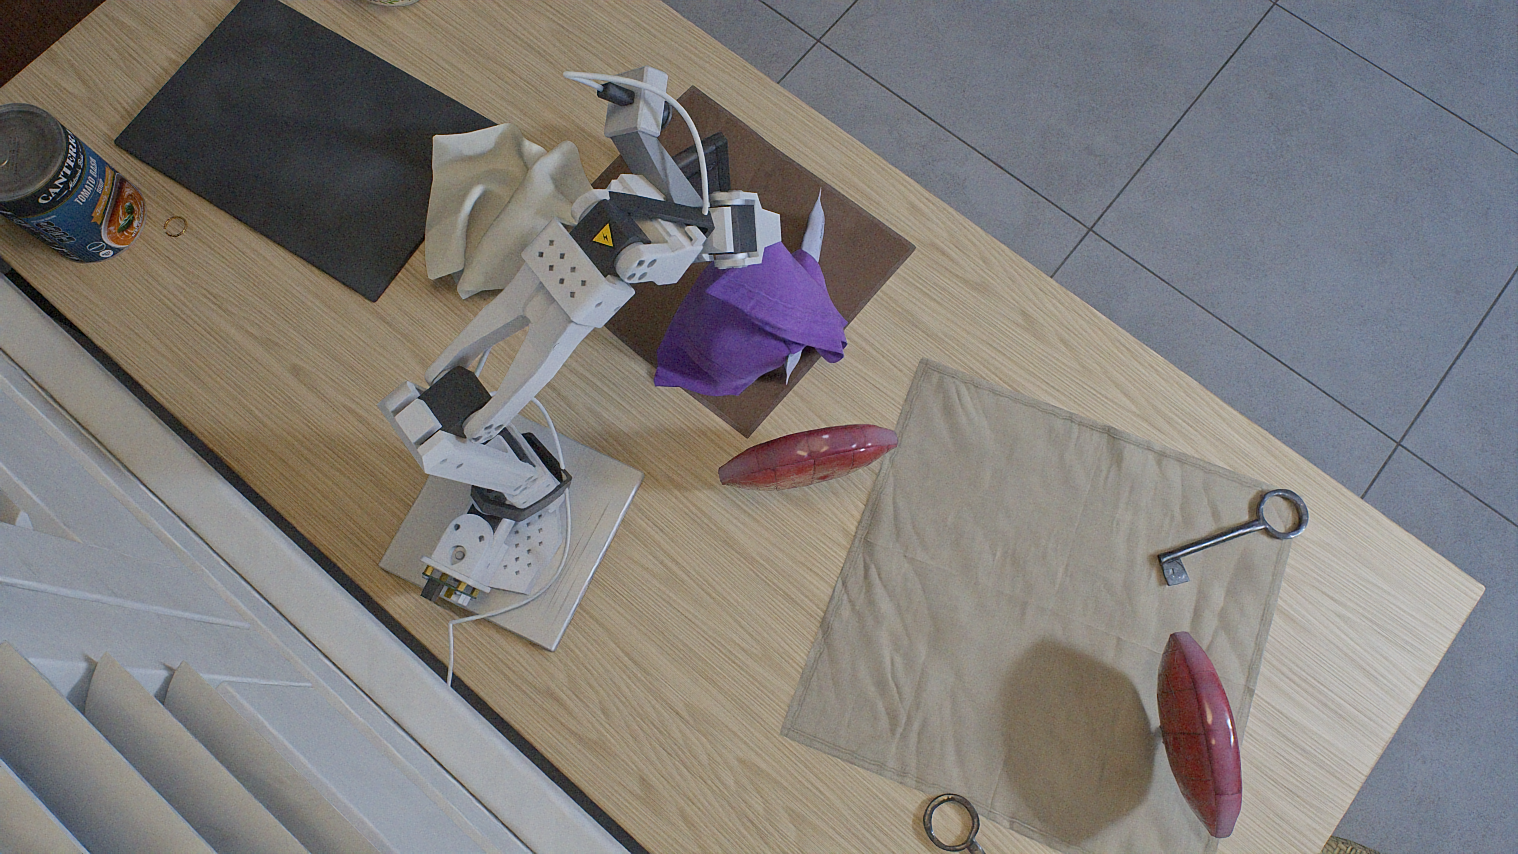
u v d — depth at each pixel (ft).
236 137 3.020
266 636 1.984
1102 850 2.476
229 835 1.272
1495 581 5.139
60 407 2.259
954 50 6.042
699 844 2.486
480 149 2.924
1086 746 2.544
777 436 2.779
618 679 2.598
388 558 2.653
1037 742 2.547
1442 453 5.329
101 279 2.921
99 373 2.280
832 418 2.793
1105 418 2.789
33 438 1.982
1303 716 2.565
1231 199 5.754
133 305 2.897
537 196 2.733
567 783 2.869
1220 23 6.087
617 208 1.795
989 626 2.629
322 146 3.010
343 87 3.067
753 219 1.995
